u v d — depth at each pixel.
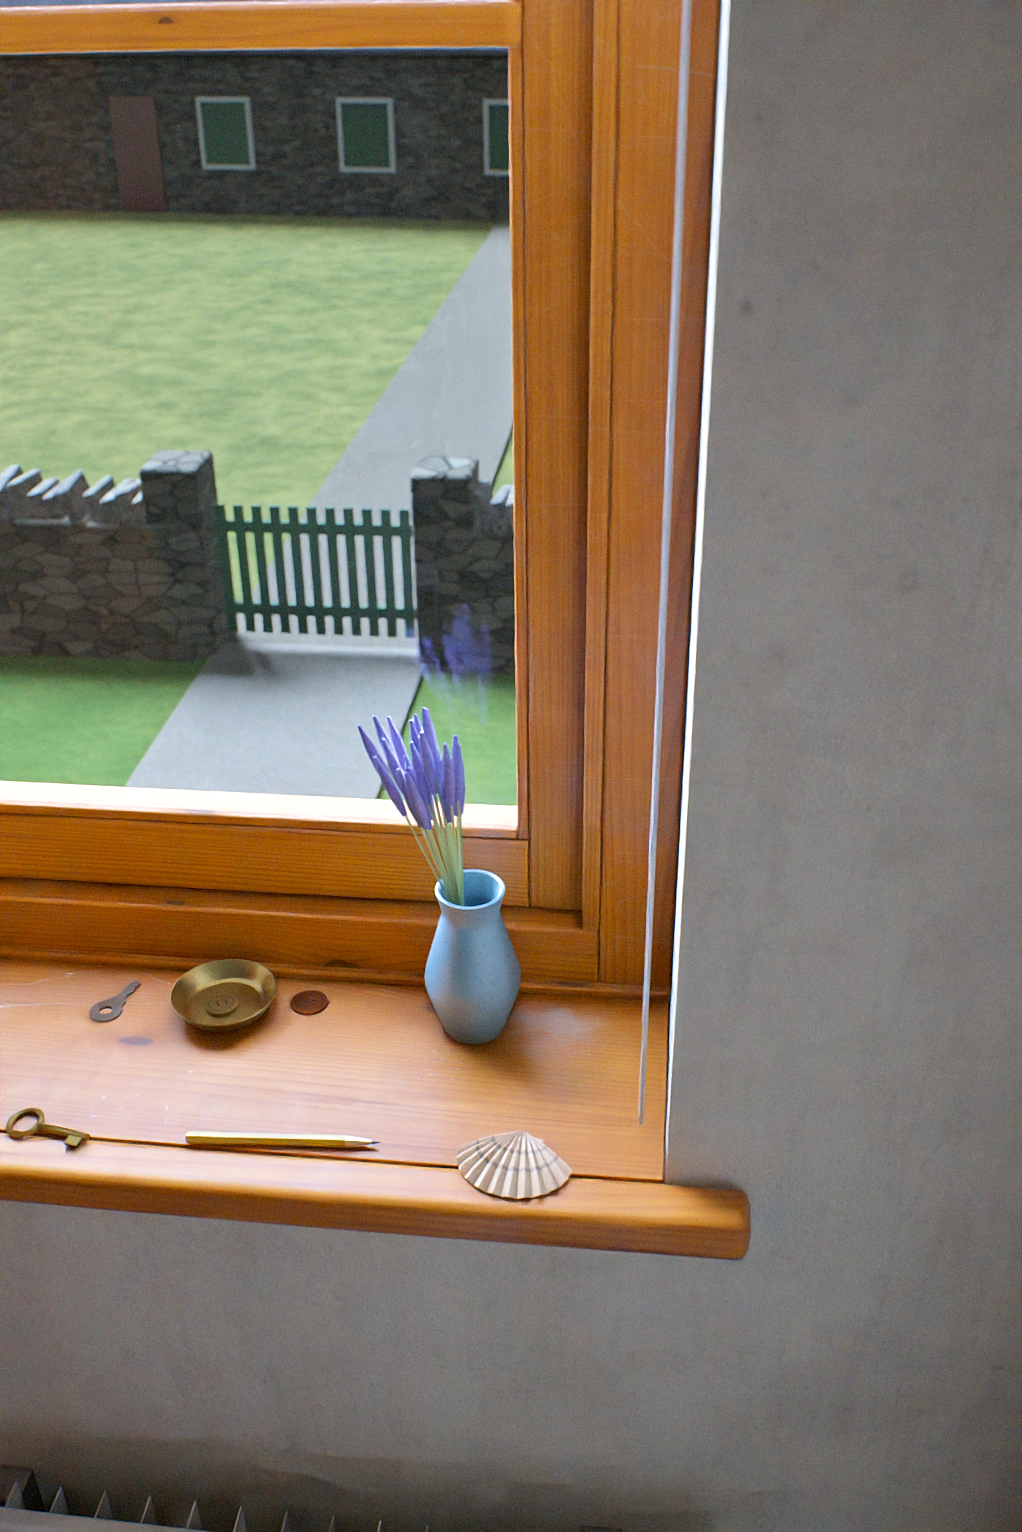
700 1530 1.033
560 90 0.751
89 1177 0.871
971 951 0.761
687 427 0.814
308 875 1.017
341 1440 1.025
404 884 1.012
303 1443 1.032
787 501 0.653
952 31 0.553
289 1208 0.861
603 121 0.740
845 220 0.592
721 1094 0.828
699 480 0.789
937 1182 0.844
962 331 0.608
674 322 0.626
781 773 0.722
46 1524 0.980
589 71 0.745
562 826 0.974
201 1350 0.992
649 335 0.791
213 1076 0.944
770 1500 1.007
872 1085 0.813
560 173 0.772
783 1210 0.867
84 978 1.033
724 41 0.605
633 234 0.766
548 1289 0.923
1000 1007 0.777
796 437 0.638
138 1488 1.083
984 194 0.581
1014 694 0.687
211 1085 0.937
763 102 0.573
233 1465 1.054
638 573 0.860
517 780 0.963
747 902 0.761
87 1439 1.059
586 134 0.761
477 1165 0.864
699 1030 0.807
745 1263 0.893
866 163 0.580
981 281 0.597
